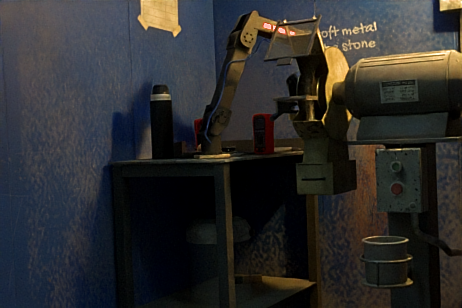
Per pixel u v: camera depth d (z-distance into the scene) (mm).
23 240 1793
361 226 2382
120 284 2080
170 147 2066
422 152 1785
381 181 1813
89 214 2014
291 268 2526
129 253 2083
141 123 2238
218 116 1972
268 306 2096
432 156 1890
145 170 2015
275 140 2509
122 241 2068
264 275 2585
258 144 2203
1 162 1724
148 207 2261
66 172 1936
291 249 2522
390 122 1853
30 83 1826
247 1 2569
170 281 2359
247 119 2592
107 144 2090
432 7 2226
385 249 1639
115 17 2136
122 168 2058
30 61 1828
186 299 2232
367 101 1872
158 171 1991
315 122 1926
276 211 2547
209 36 2614
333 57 1999
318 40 1920
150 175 2006
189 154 2071
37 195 1839
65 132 1936
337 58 2026
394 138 1821
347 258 2413
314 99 1900
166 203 2348
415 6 2253
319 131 1949
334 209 2430
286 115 2508
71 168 1953
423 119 1811
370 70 1873
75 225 1962
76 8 1985
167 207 2353
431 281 1851
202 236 2120
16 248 1773
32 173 1826
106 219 2079
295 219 2509
